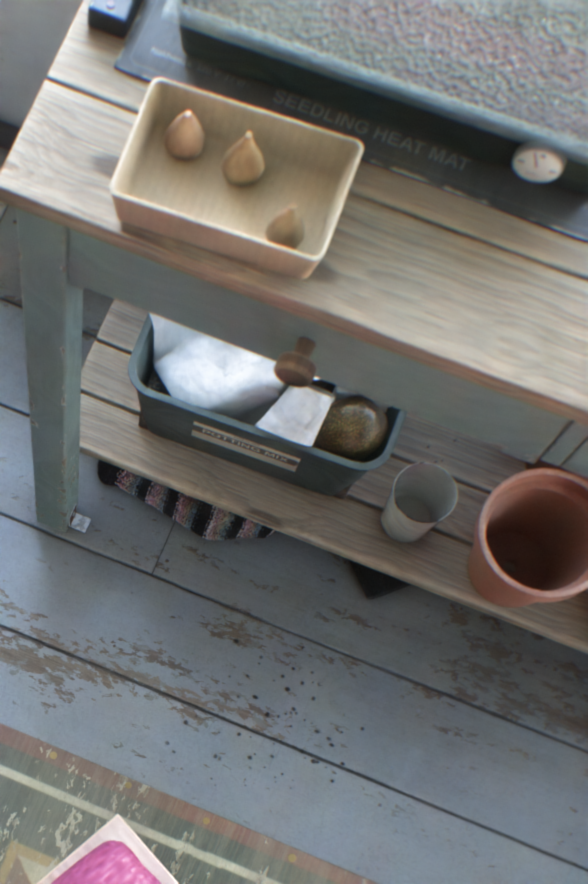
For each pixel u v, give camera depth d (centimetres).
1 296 192.5
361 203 106.4
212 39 104.7
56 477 165.9
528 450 114.1
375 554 163.1
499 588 153.9
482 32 104.1
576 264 105.1
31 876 175.2
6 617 182.7
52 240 113.4
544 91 103.0
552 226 105.5
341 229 106.0
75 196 106.7
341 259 105.4
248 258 104.2
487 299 104.6
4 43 177.1
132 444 166.3
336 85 104.1
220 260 105.5
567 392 103.0
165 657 181.3
